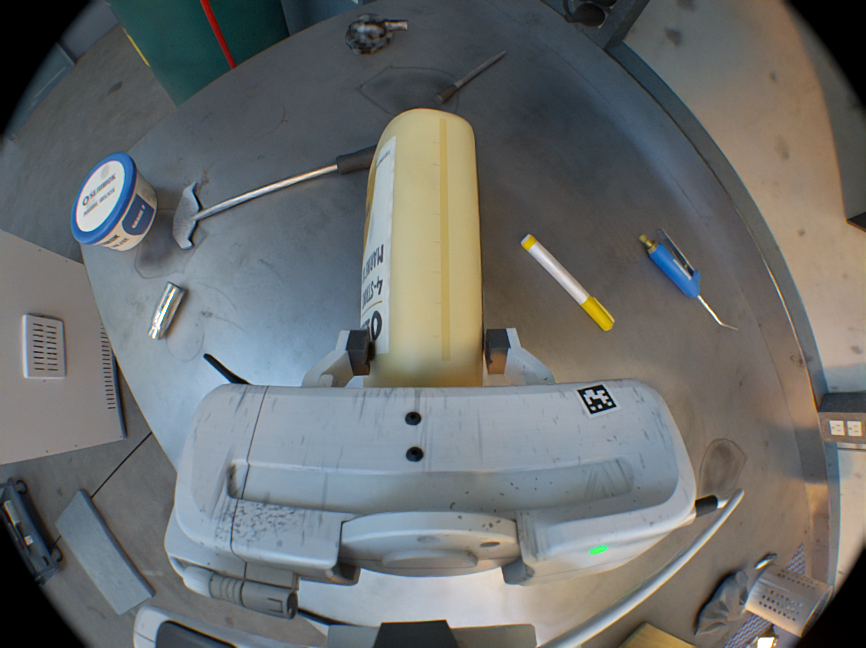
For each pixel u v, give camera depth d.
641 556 0.364
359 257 0.368
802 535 0.408
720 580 0.373
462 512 0.090
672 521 0.085
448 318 0.176
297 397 0.136
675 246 0.399
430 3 0.429
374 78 0.397
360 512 0.103
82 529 0.924
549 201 0.401
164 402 0.324
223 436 0.119
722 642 0.359
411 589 0.332
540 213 0.397
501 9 0.440
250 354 0.344
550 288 0.388
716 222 0.409
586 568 0.101
